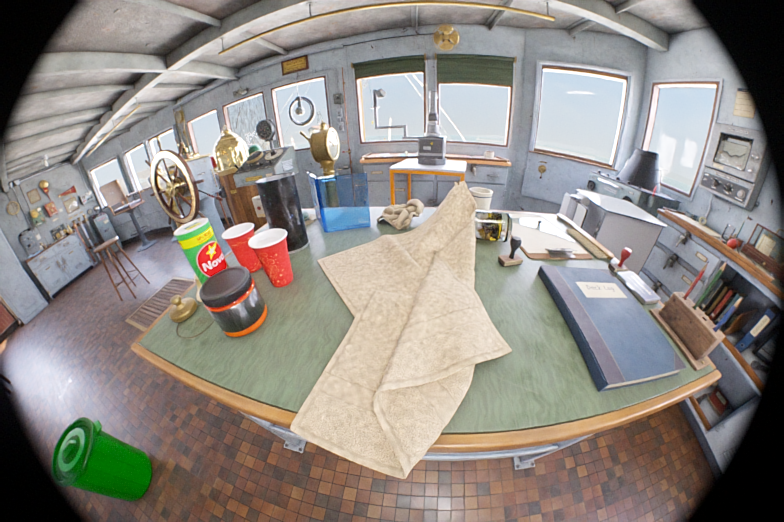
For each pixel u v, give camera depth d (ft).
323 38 5.549
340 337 1.036
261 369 0.865
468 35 4.824
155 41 2.430
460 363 0.803
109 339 3.575
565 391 0.665
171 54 3.278
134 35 1.792
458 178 6.276
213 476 1.824
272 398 0.749
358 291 1.316
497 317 1.078
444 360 0.837
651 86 2.538
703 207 1.981
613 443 1.744
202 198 5.800
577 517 1.123
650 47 1.993
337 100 7.027
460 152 7.215
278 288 1.385
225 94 7.052
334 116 7.526
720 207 1.540
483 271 1.439
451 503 1.754
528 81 5.070
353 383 0.813
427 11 4.091
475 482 1.940
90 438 0.873
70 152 4.656
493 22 4.082
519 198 7.306
